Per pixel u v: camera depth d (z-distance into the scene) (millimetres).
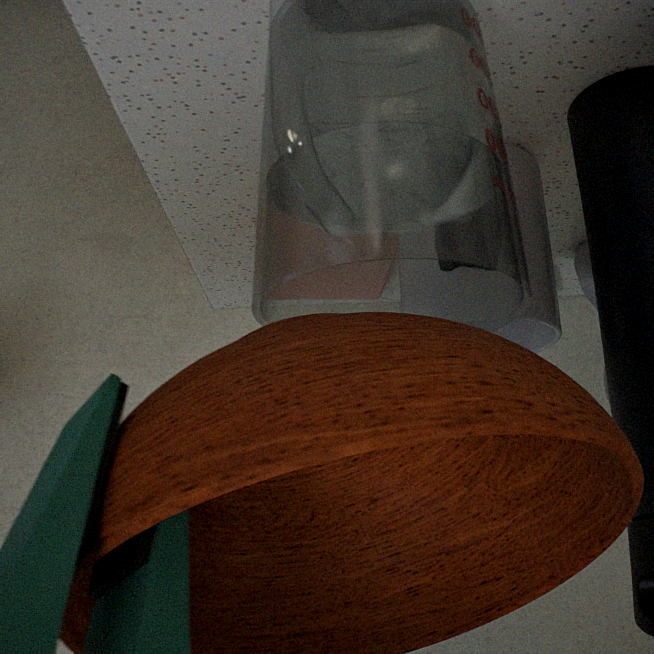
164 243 687
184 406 129
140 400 646
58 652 588
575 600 576
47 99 744
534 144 424
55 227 700
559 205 492
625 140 349
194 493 116
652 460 314
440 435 116
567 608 575
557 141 421
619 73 358
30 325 672
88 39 335
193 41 340
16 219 705
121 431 140
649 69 352
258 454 115
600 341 636
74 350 663
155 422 131
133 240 690
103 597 132
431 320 144
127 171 712
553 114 396
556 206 494
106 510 125
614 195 349
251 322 660
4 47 768
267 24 330
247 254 558
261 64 357
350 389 120
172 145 421
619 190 347
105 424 133
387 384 121
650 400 319
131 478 125
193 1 315
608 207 351
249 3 317
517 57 352
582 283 540
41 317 674
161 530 128
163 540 127
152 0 313
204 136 414
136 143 418
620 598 574
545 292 400
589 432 128
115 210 701
